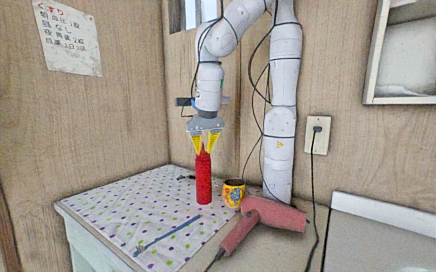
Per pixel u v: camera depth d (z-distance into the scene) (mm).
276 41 501
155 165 959
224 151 818
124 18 755
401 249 433
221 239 453
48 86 588
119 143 789
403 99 380
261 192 701
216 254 383
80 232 560
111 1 711
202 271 365
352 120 540
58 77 605
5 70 520
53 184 623
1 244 548
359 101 524
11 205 555
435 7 386
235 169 795
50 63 586
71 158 654
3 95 521
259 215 485
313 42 564
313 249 417
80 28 639
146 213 553
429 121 457
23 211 576
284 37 487
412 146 480
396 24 454
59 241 656
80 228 509
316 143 575
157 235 461
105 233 469
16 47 532
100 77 703
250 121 725
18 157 553
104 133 735
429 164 469
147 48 852
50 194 620
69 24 615
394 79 471
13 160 547
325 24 540
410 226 494
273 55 516
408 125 477
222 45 399
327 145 561
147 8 832
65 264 679
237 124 755
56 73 600
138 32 808
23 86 547
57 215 641
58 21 594
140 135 869
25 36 543
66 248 675
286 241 448
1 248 550
